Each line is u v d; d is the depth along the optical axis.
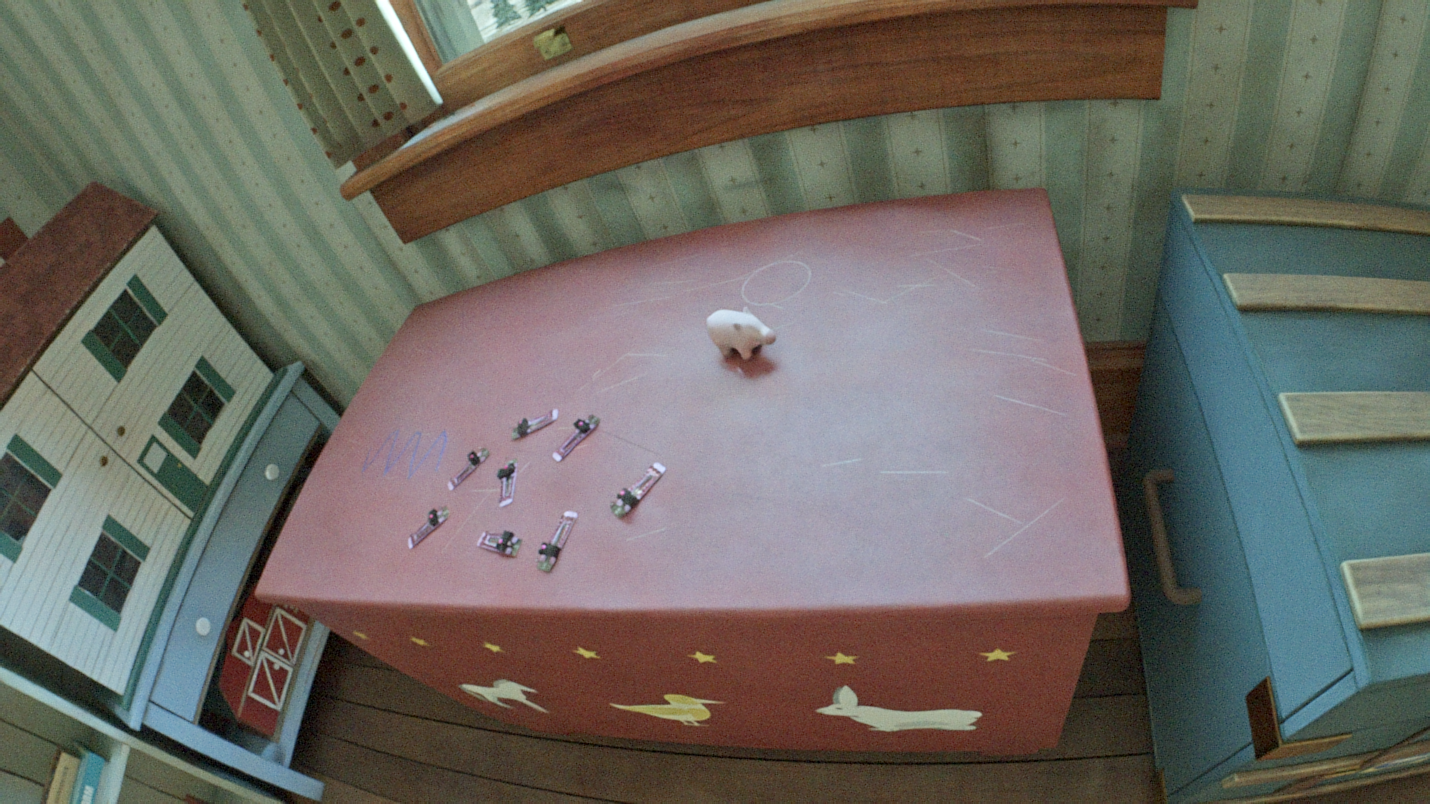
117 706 0.436
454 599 0.393
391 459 0.500
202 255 0.607
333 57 0.401
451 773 0.833
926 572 0.362
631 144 0.613
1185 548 0.602
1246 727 0.436
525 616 0.386
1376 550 0.306
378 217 0.654
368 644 0.555
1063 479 0.386
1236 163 0.637
